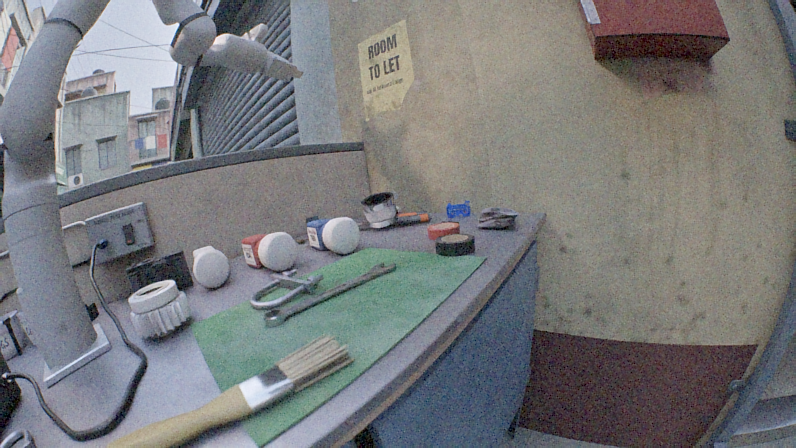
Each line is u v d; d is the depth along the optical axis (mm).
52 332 79
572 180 482
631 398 451
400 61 656
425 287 263
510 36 462
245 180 539
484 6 467
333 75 835
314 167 689
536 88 472
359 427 125
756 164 181
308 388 136
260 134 1510
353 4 690
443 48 570
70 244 213
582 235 495
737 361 228
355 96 796
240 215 534
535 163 525
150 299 178
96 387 88
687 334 346
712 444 201
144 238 330
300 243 561
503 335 354
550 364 605
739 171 219
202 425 89
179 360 156
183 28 239
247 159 537
